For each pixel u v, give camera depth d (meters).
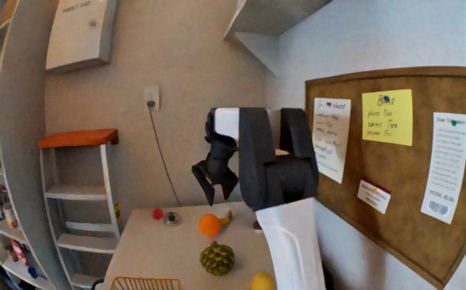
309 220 0.209
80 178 0.793
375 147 0.340
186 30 0.797
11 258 0.436
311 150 0.241
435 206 0.186
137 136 0.835
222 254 0.449
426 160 0.216
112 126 0.798
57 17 0.504
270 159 0.220
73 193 0.625
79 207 0.812
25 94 0.501
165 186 0.906
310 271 0.183
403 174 0.267
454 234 0.129
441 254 0.144
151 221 0.720
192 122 0.883
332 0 0.392
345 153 0.432
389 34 0.262
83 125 0.759
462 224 0.117
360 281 0.340
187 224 0.719
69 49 0.568
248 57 0.886
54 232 0.588
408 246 0.228
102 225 0.736
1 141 0.348
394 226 0.274
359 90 0.371
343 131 0.436
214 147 0.488
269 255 0.543
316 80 0.519
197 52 0.829
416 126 0.237
